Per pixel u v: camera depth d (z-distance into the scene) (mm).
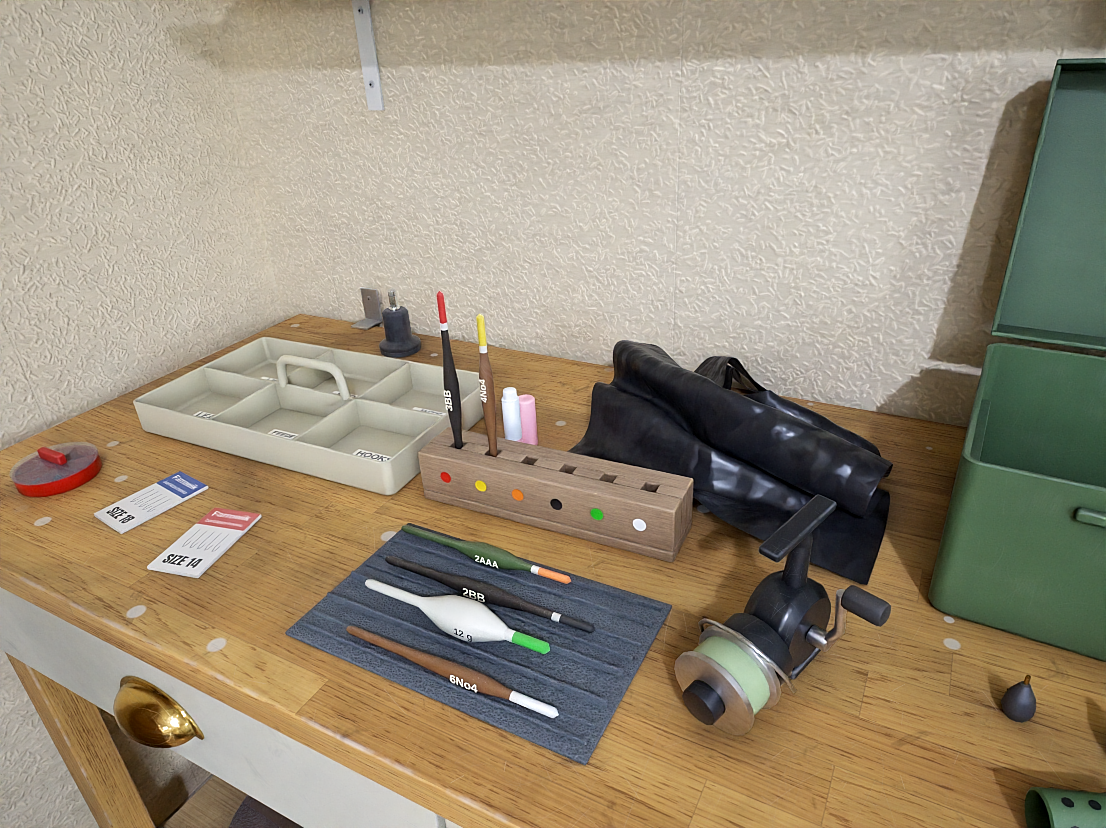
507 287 959
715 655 428
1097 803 361
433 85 882
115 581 598
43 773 979
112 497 709
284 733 491
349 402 781
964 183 668
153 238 977
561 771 427
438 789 424
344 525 649
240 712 542
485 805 411
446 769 432
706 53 724
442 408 827
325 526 650
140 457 774
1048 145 598
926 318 733
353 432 789
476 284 981
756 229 775
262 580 590
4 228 823
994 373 624
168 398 847
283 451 724
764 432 622
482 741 448
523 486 617
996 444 648
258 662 513
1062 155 595
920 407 774
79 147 876
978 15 612
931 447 711
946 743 430
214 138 1029
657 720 454
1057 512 448
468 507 658
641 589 558
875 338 765
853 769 419
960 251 694
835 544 575
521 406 728
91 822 1056
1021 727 437
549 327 955
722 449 663
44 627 671
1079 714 442
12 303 844
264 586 583
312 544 628
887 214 709
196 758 630
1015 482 453
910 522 612
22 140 822
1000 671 473
